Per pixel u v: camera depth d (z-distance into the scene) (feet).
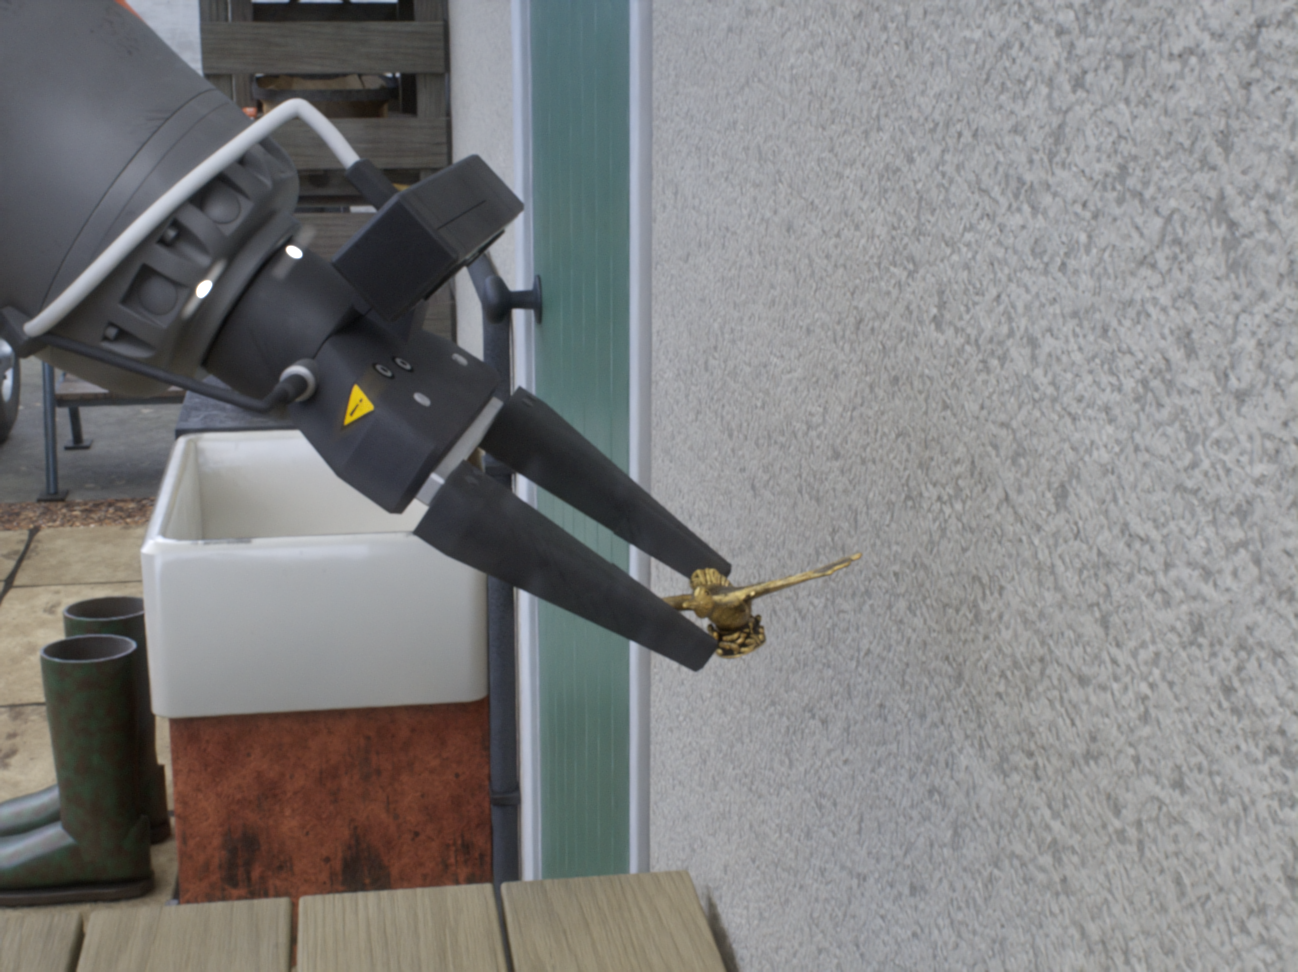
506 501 1.936
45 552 15.184
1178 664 1.608
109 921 3.692
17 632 13.435
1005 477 2.015
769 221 3.087
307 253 2.069
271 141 2.072
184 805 8.800
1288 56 1.383
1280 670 1.430
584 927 3.672
